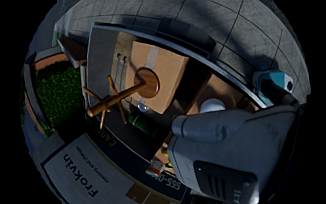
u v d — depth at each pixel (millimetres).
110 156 1529
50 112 813
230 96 317
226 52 790
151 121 981
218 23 689
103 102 272
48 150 1793
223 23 664
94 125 1867
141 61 464
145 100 552
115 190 1024
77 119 1524
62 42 1478
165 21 569
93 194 743
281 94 308
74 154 1118
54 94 834
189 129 61
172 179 1594
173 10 801
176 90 566
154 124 922
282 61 447
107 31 612
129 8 957
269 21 335
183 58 382
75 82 1191
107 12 1106
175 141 73
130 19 1036
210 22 720
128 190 1126
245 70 761
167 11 830
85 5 1208
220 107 280
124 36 725
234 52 750
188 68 594
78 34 1753
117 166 1432
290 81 349
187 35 533
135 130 1011
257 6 323
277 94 353
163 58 413
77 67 1061
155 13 889
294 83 387
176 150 66
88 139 1546
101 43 642
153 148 918
